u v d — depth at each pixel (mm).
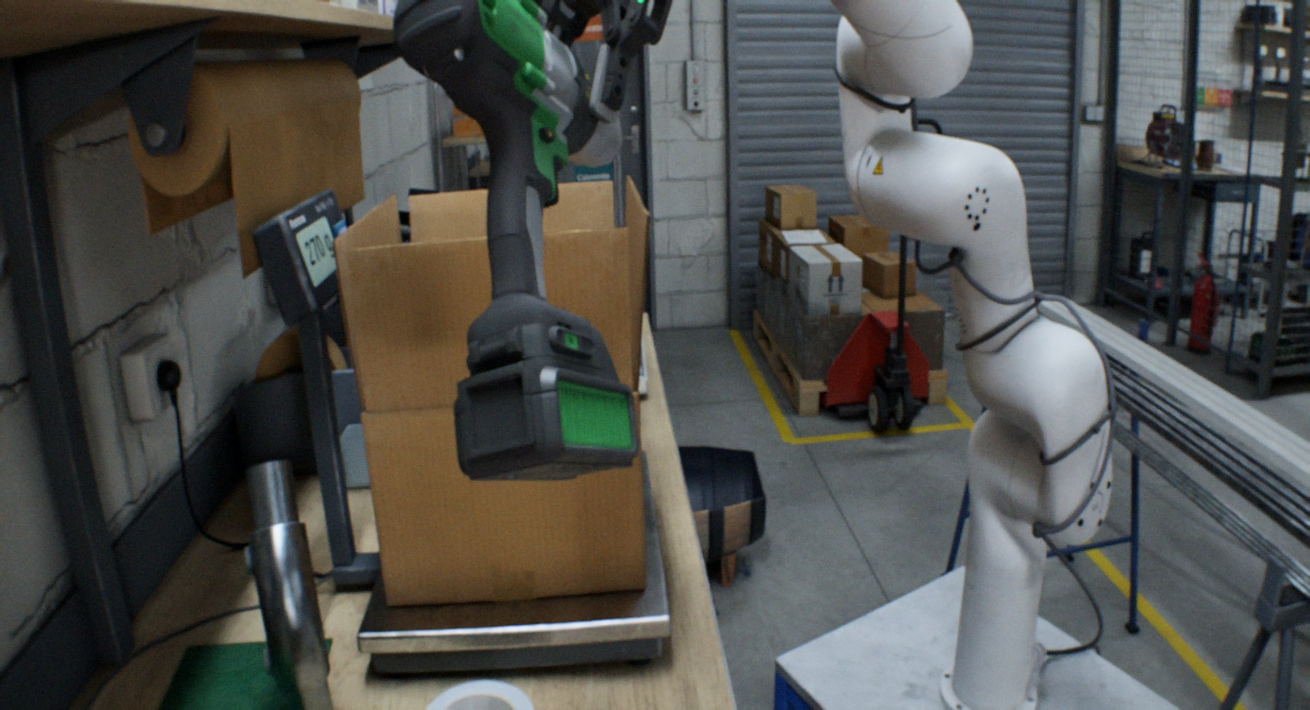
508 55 427
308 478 1332
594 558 895
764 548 2984
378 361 814
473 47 404
